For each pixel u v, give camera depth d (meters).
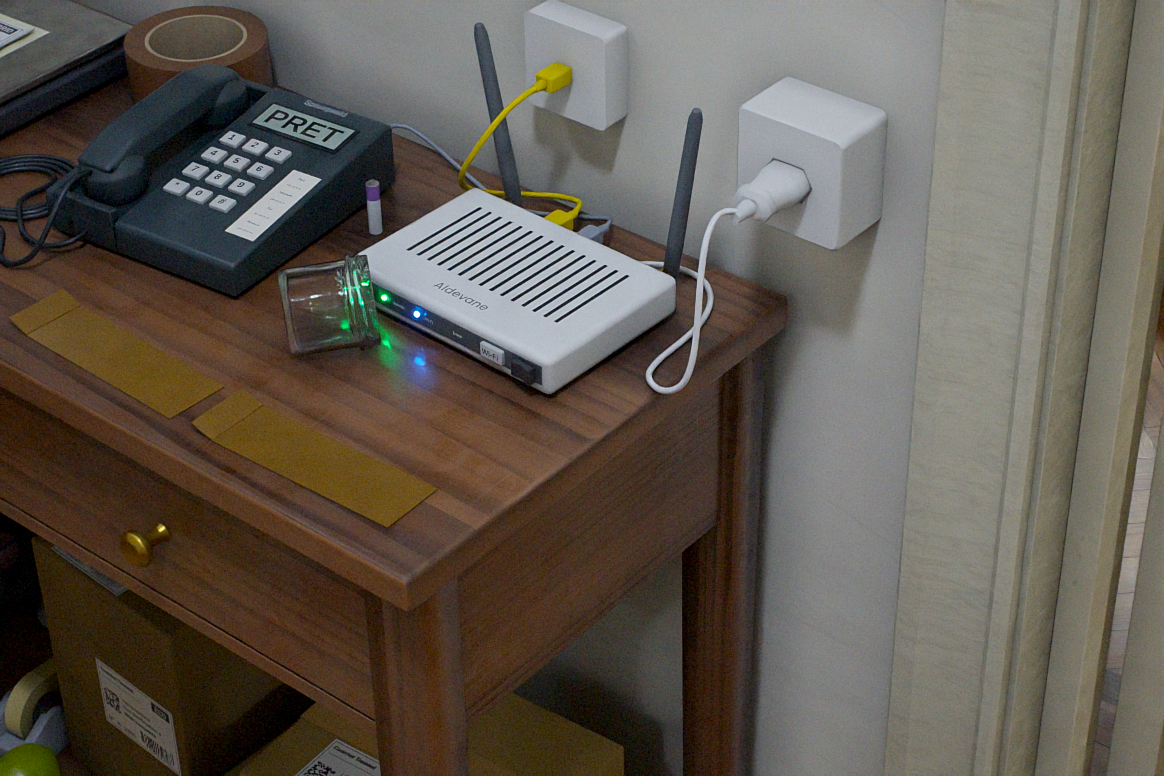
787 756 1.965
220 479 1.521
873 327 1.674
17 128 1.896
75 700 2.132
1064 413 1.628
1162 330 3.089
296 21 1.933
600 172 1.782
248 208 1.717
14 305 1.687
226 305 1.683
